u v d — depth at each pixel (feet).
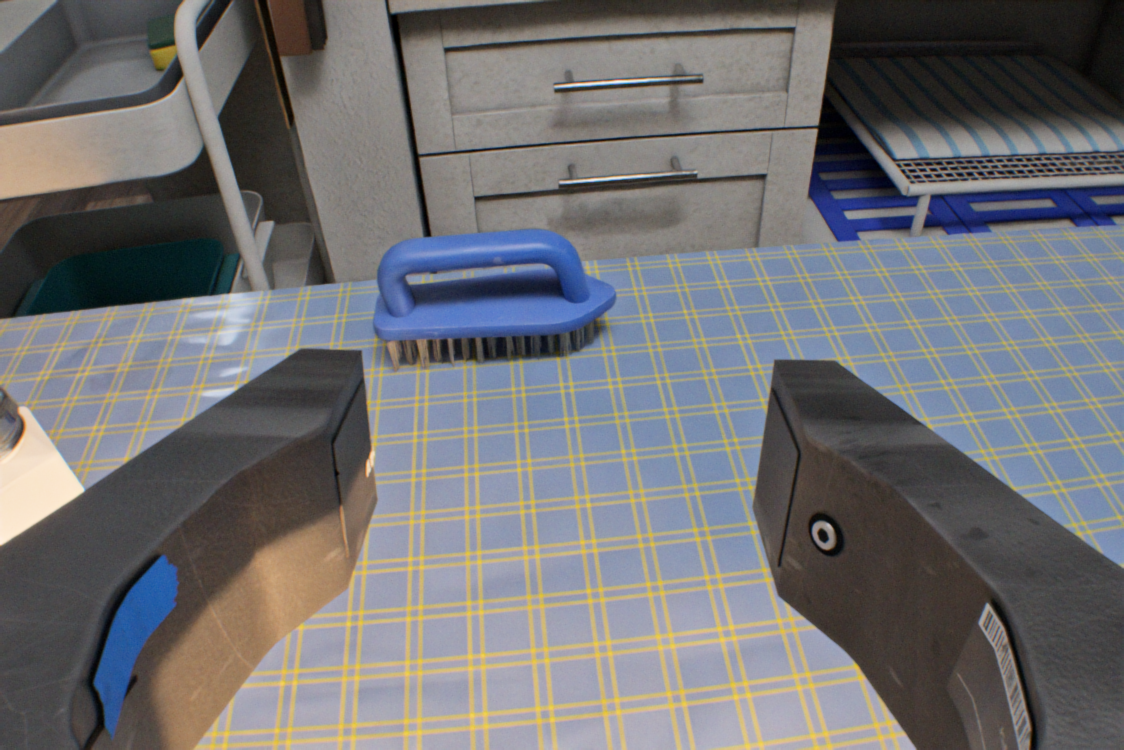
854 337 1.929
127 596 0.236
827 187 4.439
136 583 0.240
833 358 1.877
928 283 2.075
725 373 1.849
